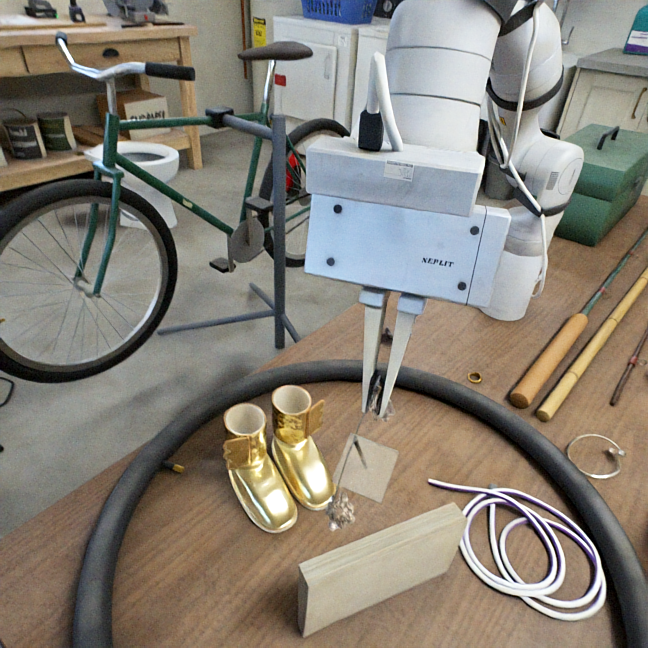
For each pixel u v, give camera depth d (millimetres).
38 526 599
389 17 3611
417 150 265
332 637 518
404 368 809
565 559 600
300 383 817
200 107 4194
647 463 724
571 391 837
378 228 362
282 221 1684
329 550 592
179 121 1549
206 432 725
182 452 694
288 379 790
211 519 616
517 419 731
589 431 767
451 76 315
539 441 702
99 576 524
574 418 787
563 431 764
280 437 649
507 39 640
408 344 915
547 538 613
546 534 625
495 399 811
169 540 592
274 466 639
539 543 614
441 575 576
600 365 896
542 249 865
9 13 2985
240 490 630
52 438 1633
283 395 663
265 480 620
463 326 970
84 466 1553
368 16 3546
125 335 2075
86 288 1518
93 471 1540
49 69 2691
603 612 555
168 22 3091
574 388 843
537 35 640
